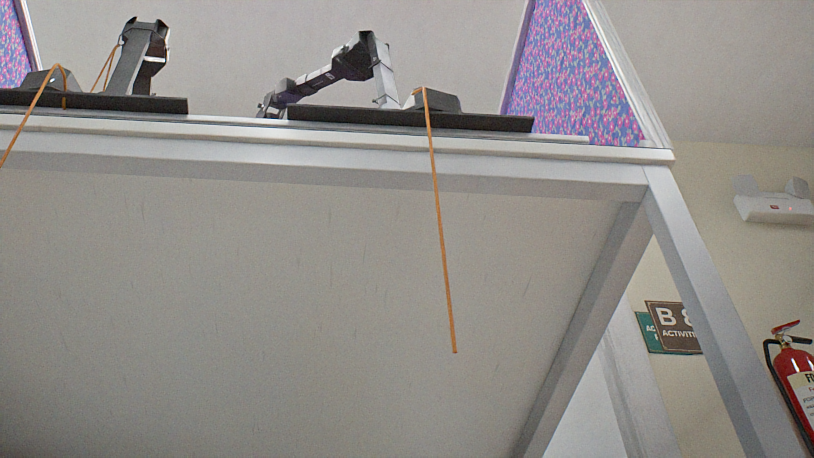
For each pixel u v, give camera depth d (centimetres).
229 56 300.8
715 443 216.2
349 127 108.6
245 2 284.1
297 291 126.9
